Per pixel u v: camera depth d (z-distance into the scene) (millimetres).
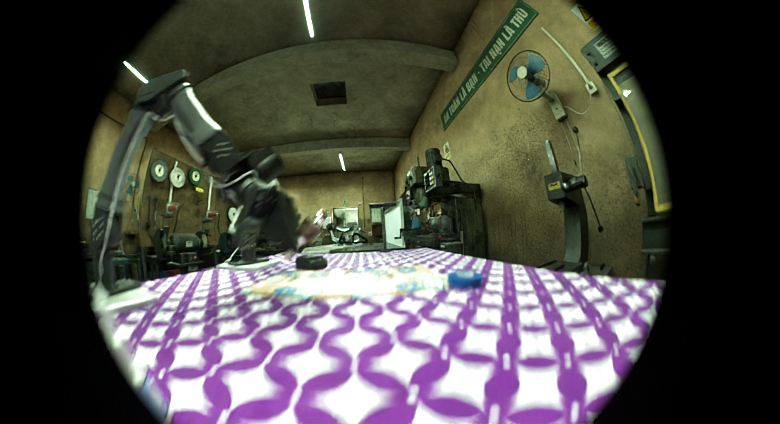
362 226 6449
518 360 80
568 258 518
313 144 4023
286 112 2778
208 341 101
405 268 512
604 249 390
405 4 908
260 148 3904
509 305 179
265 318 190
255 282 363
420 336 157
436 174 1280
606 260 365
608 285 86
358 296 292
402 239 2266
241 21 676
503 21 577
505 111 1122
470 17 910
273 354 117
